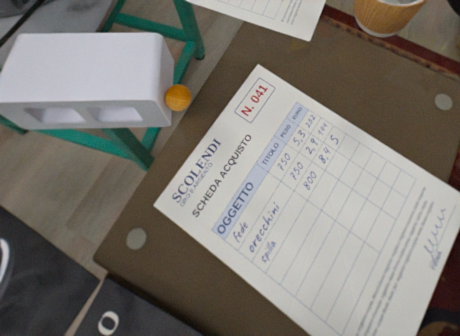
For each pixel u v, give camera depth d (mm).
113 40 592
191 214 581
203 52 1488
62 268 552
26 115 590
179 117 1419
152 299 558
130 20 1431
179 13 1264
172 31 1411
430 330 1161
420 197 588
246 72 690
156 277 567
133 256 578
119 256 578
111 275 596
